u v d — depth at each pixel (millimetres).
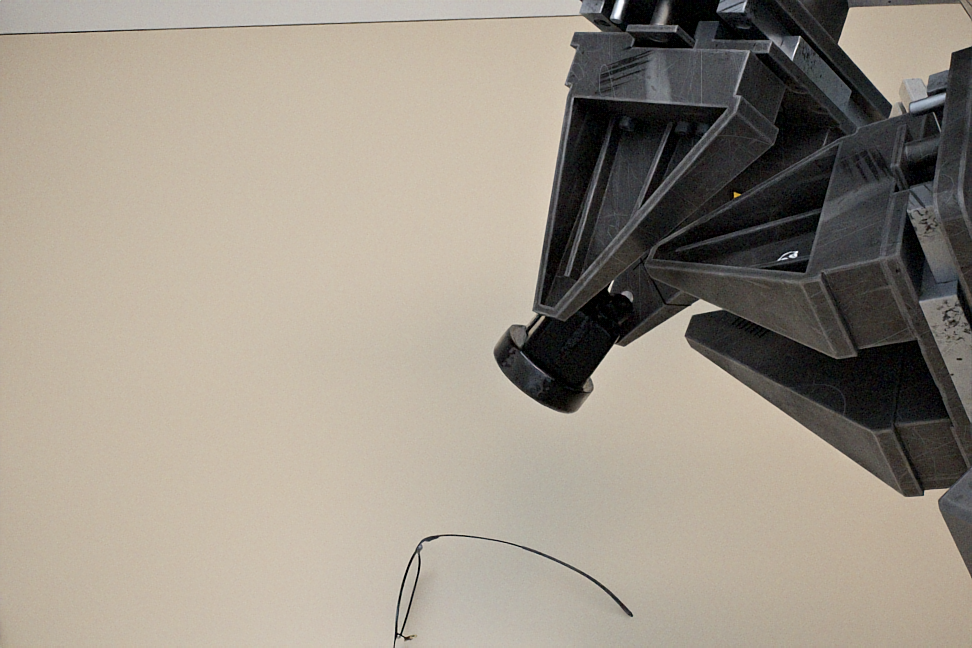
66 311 777
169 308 776
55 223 841
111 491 673
